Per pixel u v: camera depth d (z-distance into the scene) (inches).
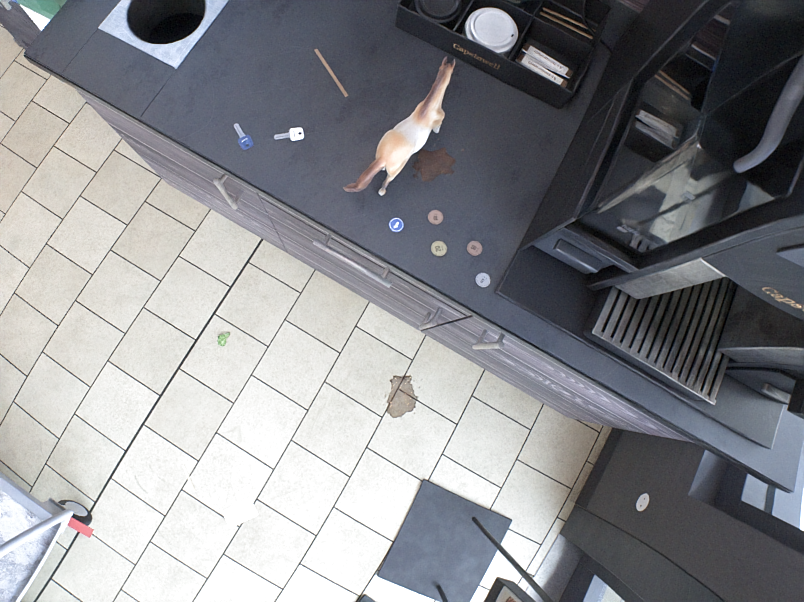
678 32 21.48
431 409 62.77
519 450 61.51
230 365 64.09
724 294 30.20
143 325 65.34
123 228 68.58
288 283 66.69
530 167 32.99
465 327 42.99
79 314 65.68
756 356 24.89
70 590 56.86
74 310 65.80
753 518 38.85
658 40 23.90
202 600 56.87
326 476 60.84
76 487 60.16
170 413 62.64
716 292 30.24
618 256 24.88
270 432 62.10
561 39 33.62
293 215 40.08
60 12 36.17
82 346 64.65
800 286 17.78
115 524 59.11
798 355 22.51
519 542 58.65
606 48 35.32
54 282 66.72
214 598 56.97
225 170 33.08
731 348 25.96
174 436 61.96
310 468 61.07
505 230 31.92
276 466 61.13
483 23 33.56
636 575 42.46
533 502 59.89
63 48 35.33
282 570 58.03
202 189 54.01
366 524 59.45
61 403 62.81
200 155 33.33
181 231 68.48
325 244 36.32
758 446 28.44
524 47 34.49
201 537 58.95
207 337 64.96
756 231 16.44
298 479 60.76
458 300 30.83
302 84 34.50
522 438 61.87
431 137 33.52
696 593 37.69
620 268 25.77
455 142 33.43
